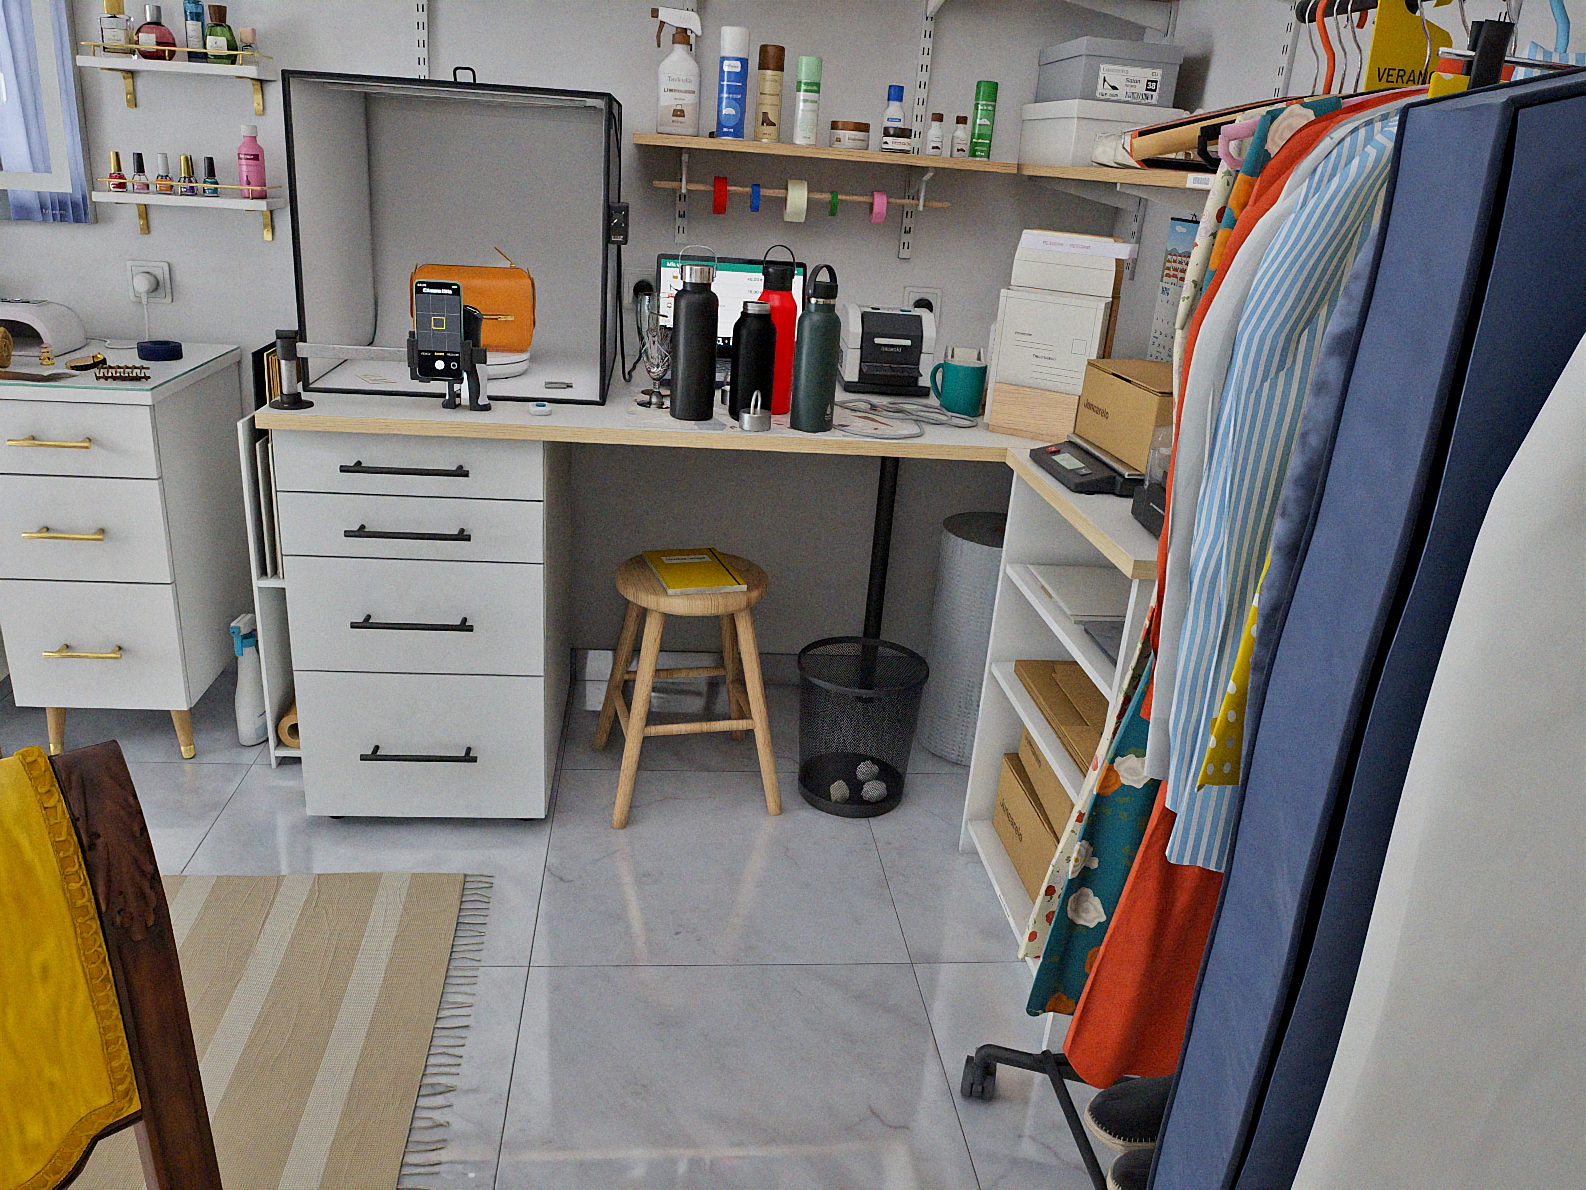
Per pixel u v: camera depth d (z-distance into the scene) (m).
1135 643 1.440
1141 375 1.692
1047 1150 1.509
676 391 1.892
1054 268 1.929
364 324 2.256
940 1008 1.754
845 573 2.713
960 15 2.297
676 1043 1.644
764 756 2.204
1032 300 1.920
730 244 2.413
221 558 2.326
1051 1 2.304
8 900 0.516
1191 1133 0.813
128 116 2.203
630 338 2.463
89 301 2.318
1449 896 0.580
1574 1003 0.602
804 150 2.161
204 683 2.254
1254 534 0.911
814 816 2.244
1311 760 0.685
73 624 2.092
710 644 2.743
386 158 2.240
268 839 2.032
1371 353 0.640
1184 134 1.116
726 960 1.823
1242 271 0.879
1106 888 1.223
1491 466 0.589
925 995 1.780
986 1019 1.739
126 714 2.409
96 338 2.312
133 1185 1.341
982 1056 1.539
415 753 2.029
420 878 1.954
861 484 2.637
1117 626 1.661
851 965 1.834
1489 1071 0.613
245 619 2.265
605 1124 1.497
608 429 1.825
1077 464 1.721
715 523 2.634
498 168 2.269
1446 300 0.575
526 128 2.248
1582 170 0.538
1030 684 1.893
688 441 1.846
